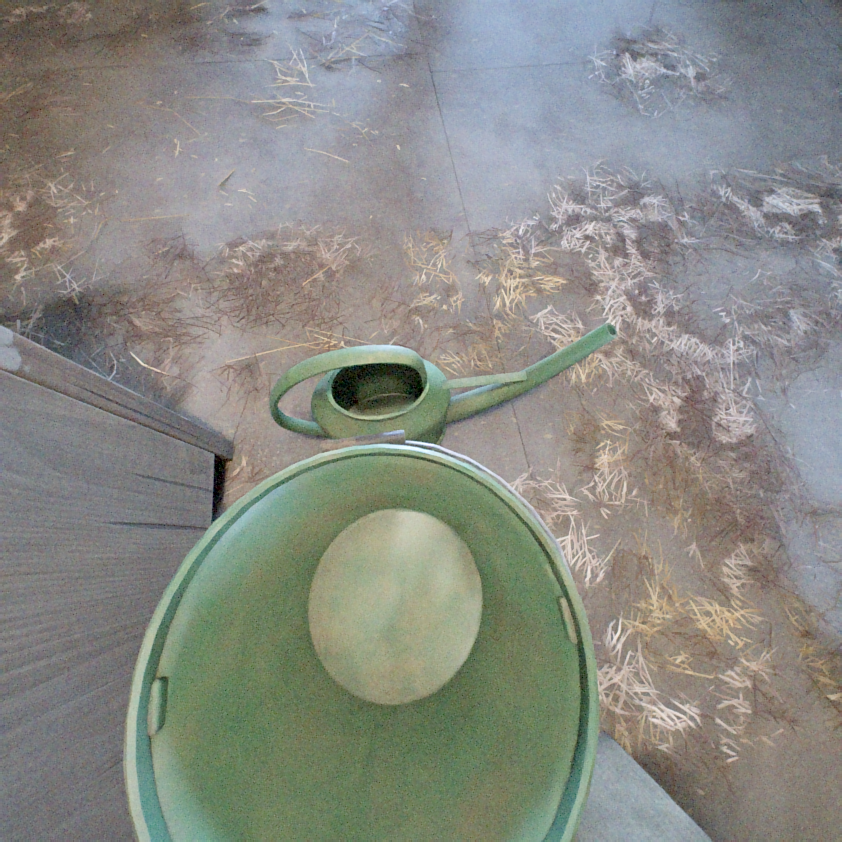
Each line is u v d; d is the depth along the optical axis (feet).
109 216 2.575
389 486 1.303
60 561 1.009
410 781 1.106
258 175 2.764
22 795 0.848
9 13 3.278
